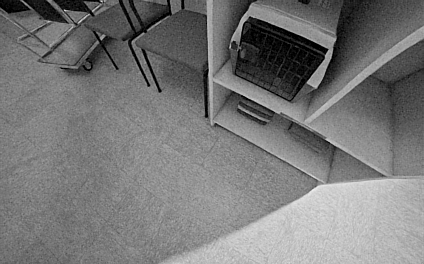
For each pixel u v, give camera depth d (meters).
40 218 0.725
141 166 0.881
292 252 0.714
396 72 0.572
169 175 0.868
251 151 0.943
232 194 0.837
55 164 0.854
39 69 1.221
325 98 0.401
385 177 0.458
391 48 0.211
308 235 0.749
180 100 1.082
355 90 0.586
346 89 0.316
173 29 0.724
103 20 0.789
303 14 0.315
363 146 0.475
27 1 0.913
